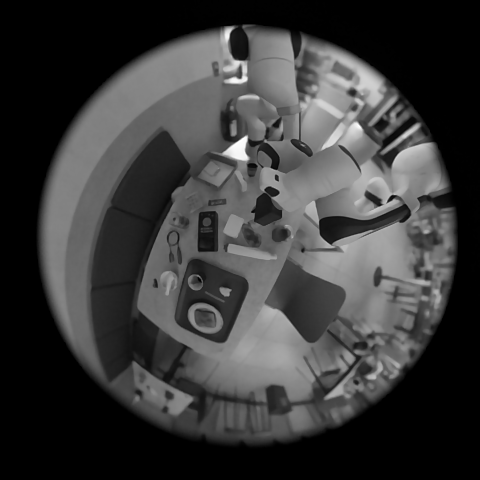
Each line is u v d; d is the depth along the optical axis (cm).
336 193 17.2
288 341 107.3
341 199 16.4
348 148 72.1
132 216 51.4
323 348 103.8
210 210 50.8
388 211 9.8
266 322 111.5
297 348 105.2
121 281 51.9
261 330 109.8
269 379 94.7
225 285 46.3
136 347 57.9
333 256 123.4
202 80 31.4
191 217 50.2
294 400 79.3
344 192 16.5
